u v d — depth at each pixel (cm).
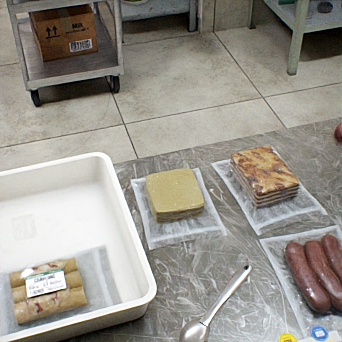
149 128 234.9
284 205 103.5
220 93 253.6
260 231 98.8
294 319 85.2
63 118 241.4
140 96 253.0
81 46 249.2
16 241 97.6
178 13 288.8
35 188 105.3
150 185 103.9
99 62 247.3
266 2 271.5
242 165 105.7
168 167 112.1
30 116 242.9
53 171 104.4
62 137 231.4
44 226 100.2
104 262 93.8
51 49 245.2
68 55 250.0
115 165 112.8
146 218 101.6
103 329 84.5
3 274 92.3
